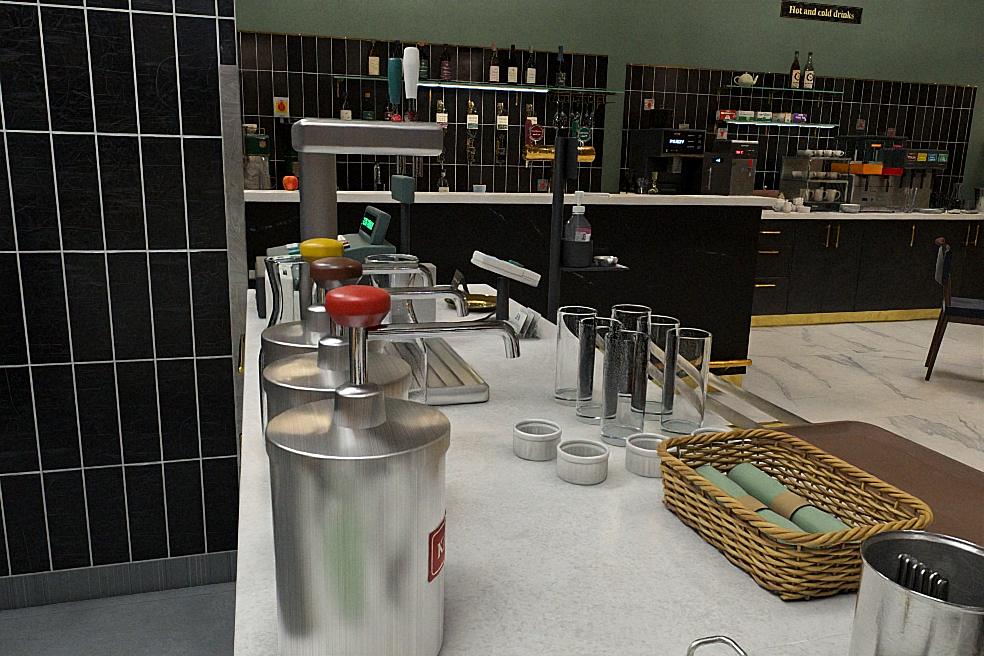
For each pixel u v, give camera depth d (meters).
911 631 0.490
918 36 6.800
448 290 0.757
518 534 0.827
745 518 0.727
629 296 4.150
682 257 4.191
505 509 0.884
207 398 2.239
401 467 0.544
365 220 2.078
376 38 5.517
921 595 0.480
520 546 0.802
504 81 5.838
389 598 0.566
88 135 2.008
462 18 5.657
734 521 0.755
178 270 2.142
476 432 1.125
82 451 2.173
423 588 0.586
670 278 4.198
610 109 6.132
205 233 2.141
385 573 0.560
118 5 1.965
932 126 7.041
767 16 6.346
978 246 6.636
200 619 2.188
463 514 0.869
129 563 2.278
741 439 0.942
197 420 2.245
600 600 0.709
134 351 2.154
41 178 1.999
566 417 1.200
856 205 6.189
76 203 2.034
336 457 0.532
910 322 6.572
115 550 2.258
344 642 0.565
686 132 5.716
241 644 0.632
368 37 5.500
